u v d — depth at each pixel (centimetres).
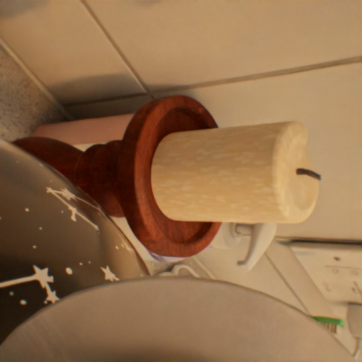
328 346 5.5
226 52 35.6
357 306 56.3
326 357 5.5
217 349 5.2
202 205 21.2
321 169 42.2
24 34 41.4
